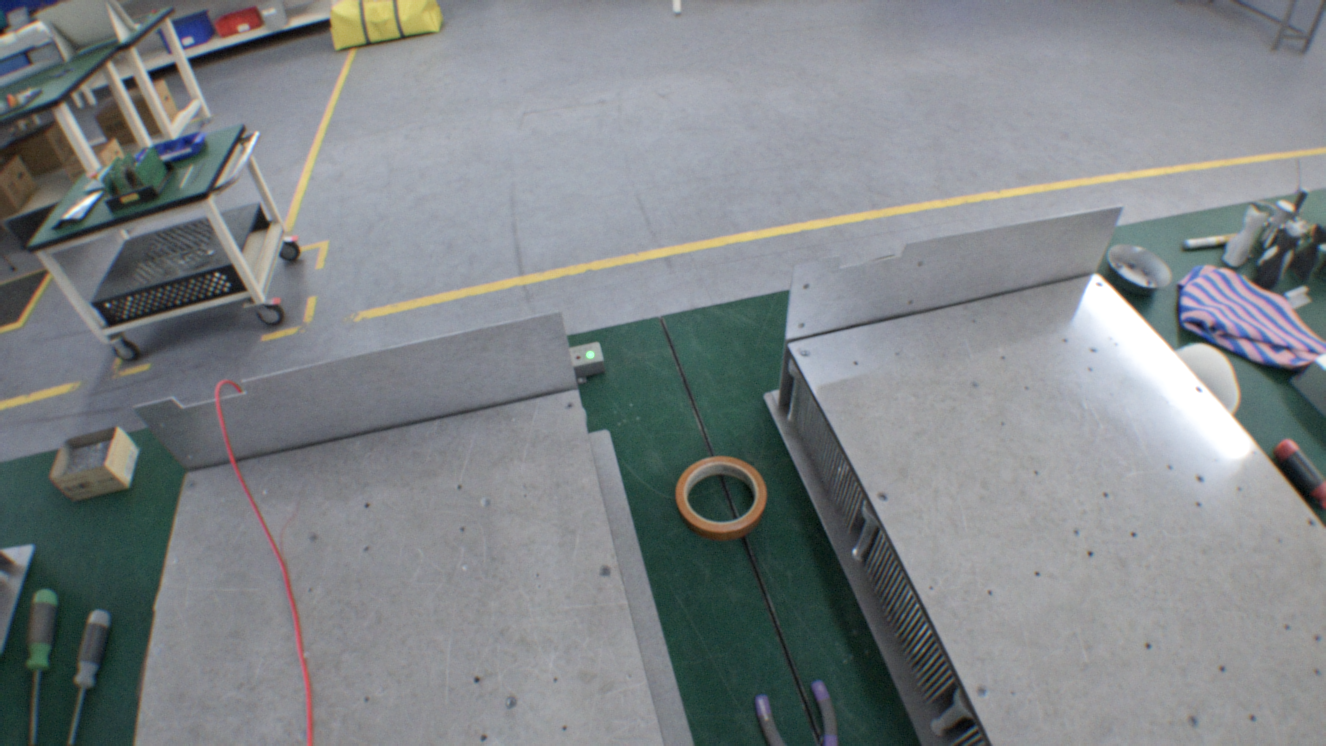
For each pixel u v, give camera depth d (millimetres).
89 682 571
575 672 490
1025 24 4119
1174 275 965
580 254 2394
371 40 4351
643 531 716
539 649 505
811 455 760
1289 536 502
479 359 641
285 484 627
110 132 3114
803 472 745
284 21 4567
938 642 491
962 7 4356
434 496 612
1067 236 725
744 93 3297
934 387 671
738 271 2275
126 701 572
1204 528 523
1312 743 372
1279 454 682
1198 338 861
